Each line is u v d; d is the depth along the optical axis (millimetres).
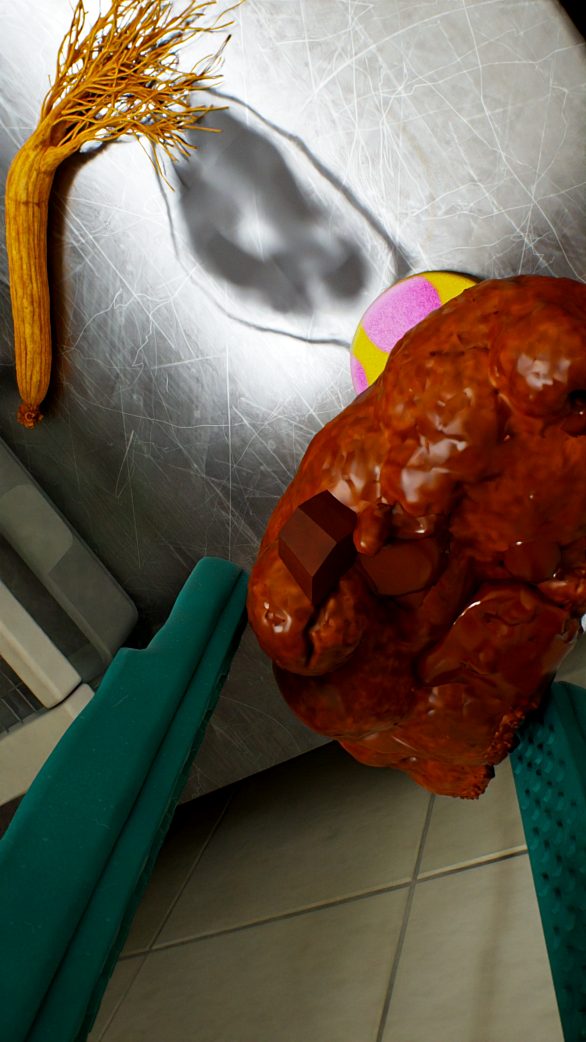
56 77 286
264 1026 317
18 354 337
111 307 329
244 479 340
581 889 91
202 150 286
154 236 308
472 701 110
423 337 92
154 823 75
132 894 69
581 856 94
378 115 260
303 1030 300
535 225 256
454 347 88
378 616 106
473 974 268
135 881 69
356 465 95
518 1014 242
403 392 91
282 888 401
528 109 243
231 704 400
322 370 306
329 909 358
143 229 309
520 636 102
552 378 79
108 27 280
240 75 271
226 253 300
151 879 518
